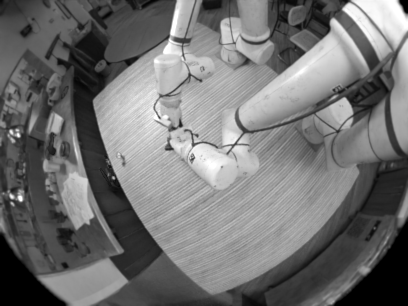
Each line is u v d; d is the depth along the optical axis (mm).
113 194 928
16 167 846
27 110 1506
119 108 1009
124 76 1132
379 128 105
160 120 597
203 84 935
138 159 831
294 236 488
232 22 706
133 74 1113
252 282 774
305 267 611
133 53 1262
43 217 779
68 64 1152
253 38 576
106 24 3616
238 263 491
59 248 623
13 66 325
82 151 910
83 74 1399
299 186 599
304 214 527
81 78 1410
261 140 739
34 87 2394
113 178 921
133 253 591
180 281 915
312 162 626
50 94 832
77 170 593
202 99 896
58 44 1153
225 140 488
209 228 615
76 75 1317
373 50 68
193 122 852
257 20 471
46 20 858
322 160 612
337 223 811
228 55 893
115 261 422
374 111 131
